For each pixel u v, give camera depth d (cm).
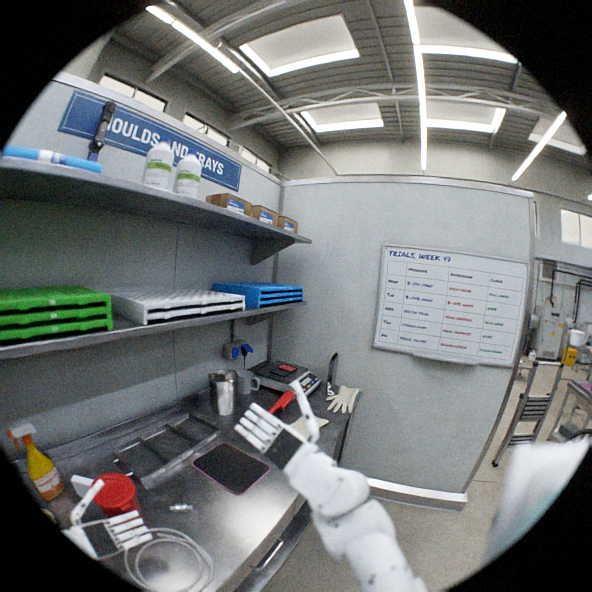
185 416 98.8
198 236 111.4
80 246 62.1
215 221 94.7
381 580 16.7
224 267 131.2
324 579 76.3
